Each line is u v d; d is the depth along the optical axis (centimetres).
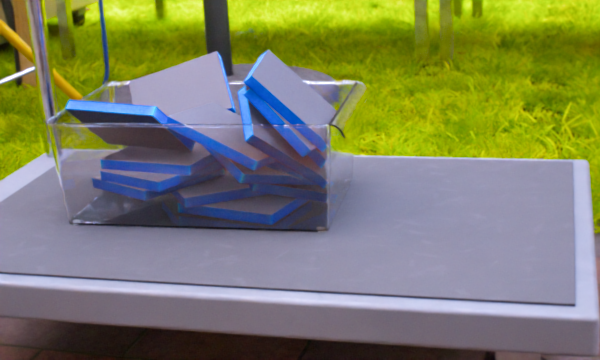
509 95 231.6
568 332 94.8
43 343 129.5
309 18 331.6
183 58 294.1
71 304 107.6
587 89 231.8
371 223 119.2
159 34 330.9
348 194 129.4
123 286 106.5
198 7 385.1
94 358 125.0
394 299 99.9
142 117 121.5
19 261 113.8
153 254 113.7
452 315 97.2
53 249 116.7
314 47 298.1
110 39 322.2
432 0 368.2
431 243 112.4
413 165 139.3
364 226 118.5
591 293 98.6
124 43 318.2
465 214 120.3
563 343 95.1
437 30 312.1
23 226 124.5
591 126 204.9
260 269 108.1
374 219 120.4
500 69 251.2
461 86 242.1
